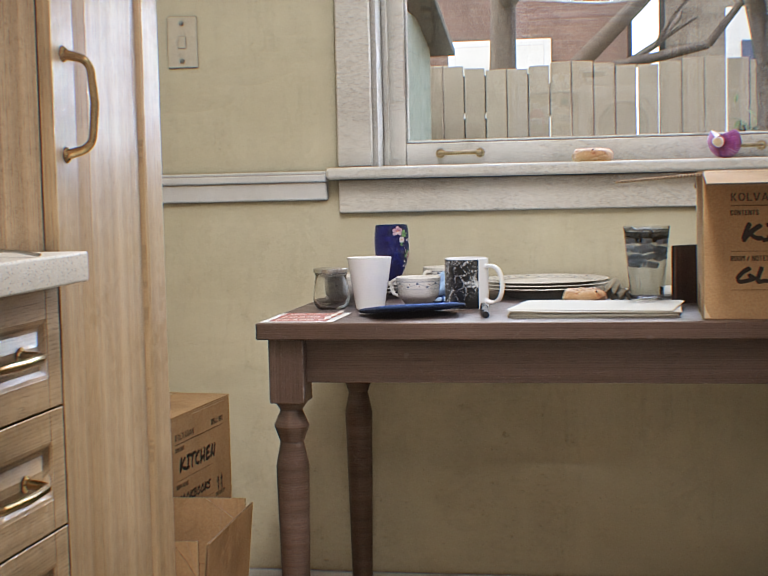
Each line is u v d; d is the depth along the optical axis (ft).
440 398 10.460
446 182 10.277
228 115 10.589
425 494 10.536
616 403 10.228
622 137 10.378
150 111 6.989
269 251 10.611
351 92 10.346
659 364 7.946
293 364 8.258
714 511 10.160
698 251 8.443
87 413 6.226
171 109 10.665
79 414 6.080
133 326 6.741
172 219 10.730
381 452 10.573
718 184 7.327
